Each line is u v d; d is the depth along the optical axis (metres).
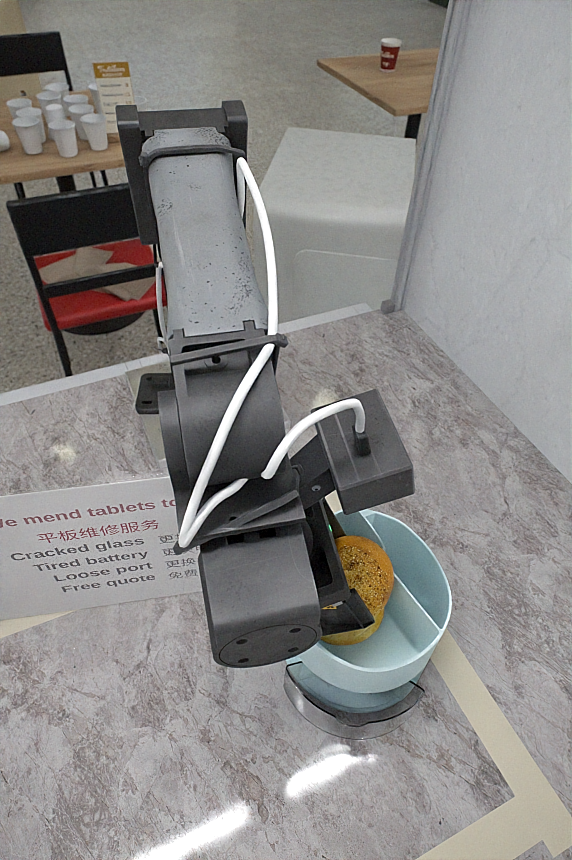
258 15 6.200
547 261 0.667
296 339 0.923
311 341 0.920
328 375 0.865
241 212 0.387
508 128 0.664
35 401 0.808
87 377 0.850
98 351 2.260
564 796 0.497
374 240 1.318
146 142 0.361
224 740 0.519
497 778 0.504
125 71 1.728
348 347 0.913
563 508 0.708
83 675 0.554
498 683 0.561
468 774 0.506
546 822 0.483
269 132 3.893
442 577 0.511
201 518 0.278
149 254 1.882
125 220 1.466
